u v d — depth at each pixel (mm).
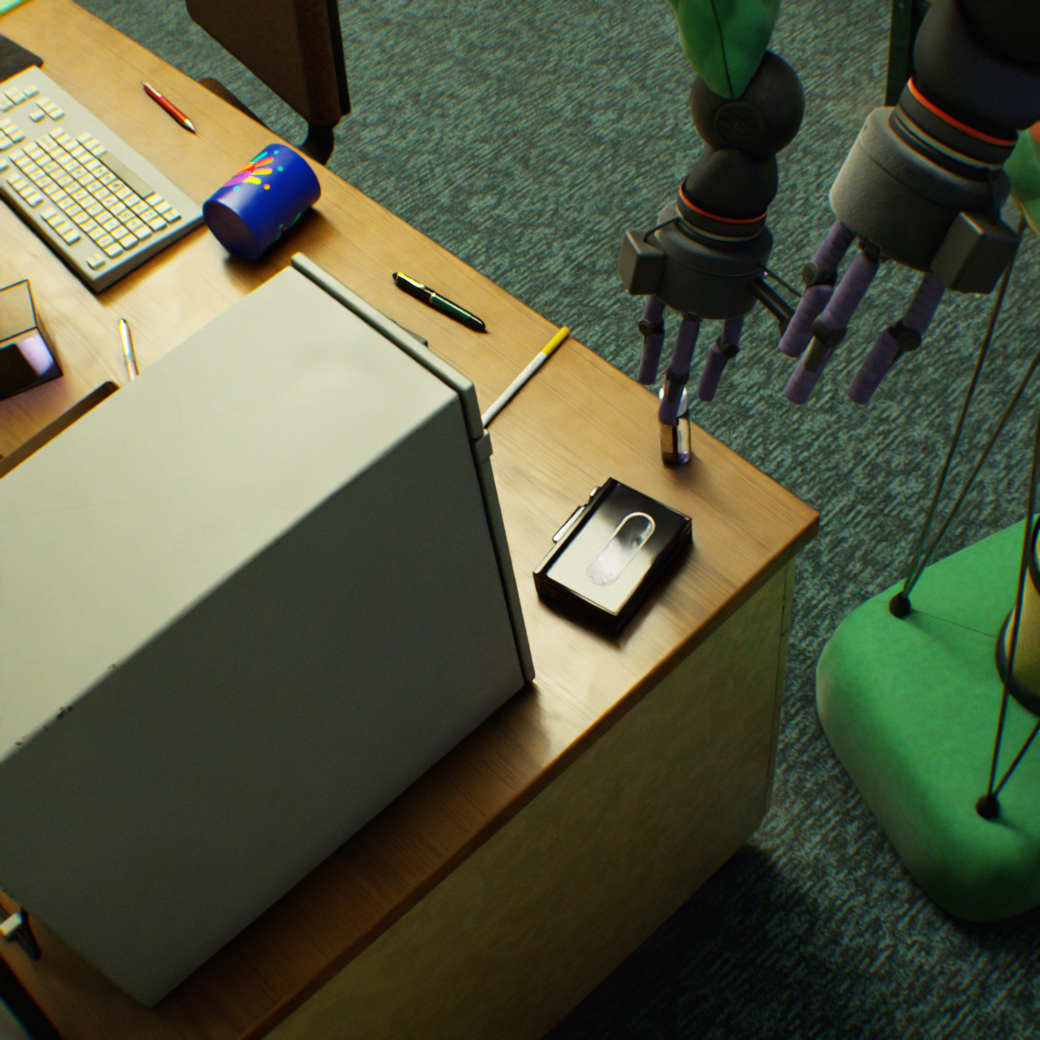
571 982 1541
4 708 748
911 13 2329
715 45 858
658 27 2818
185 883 936
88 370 1405
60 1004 1021
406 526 878
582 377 1319
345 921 1040
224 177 1554
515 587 1019
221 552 791
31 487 837
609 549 1184
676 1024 1677
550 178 2578
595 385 1312
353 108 2773
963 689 1694
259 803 944
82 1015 1015
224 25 1899
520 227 2511
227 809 920
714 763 1427
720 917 1751
